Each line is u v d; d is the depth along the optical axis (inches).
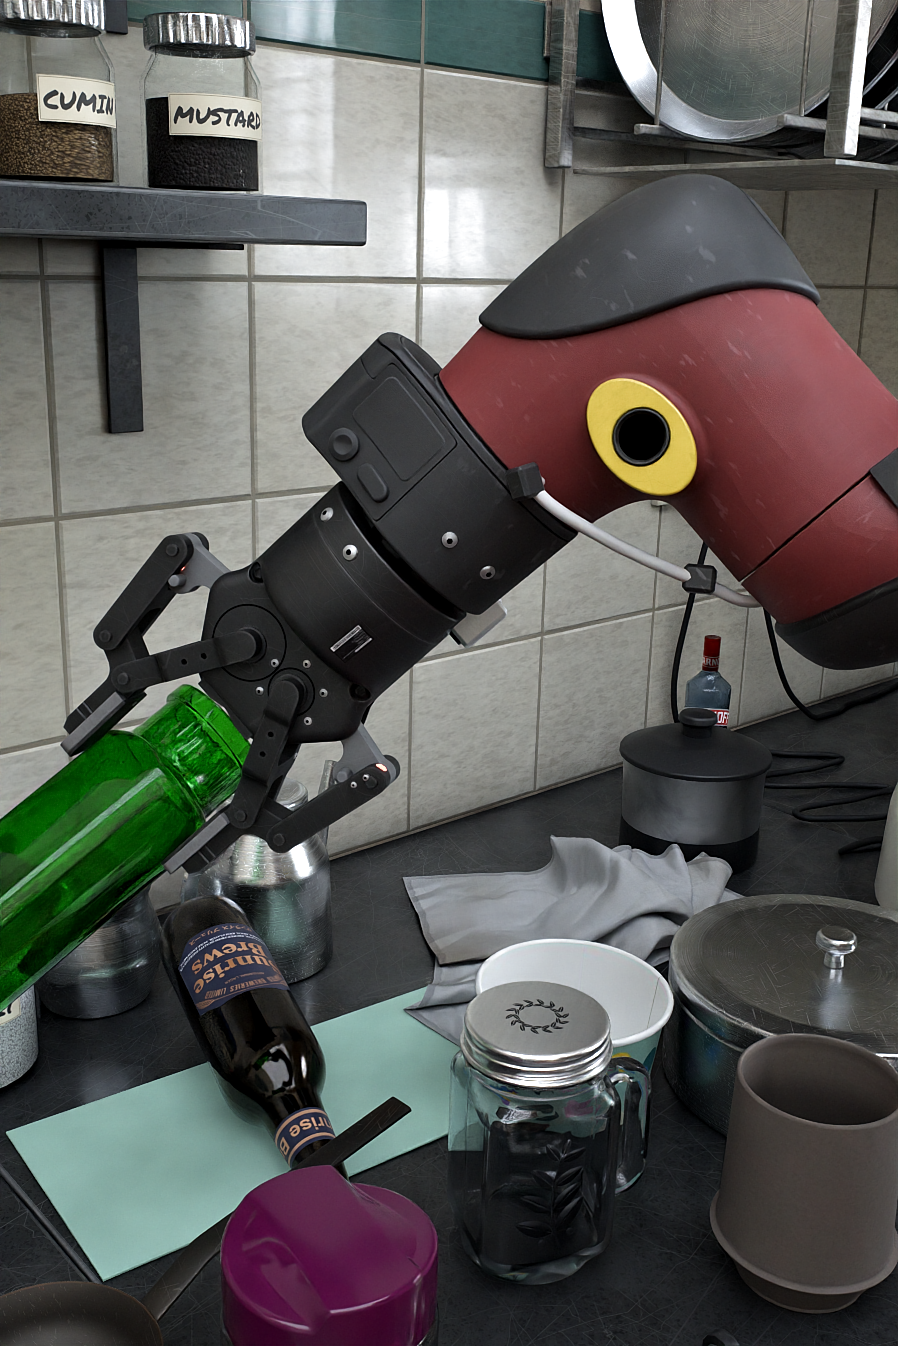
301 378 38.45
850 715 58.97
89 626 35.89
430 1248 20.65
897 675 64.61
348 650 20.61
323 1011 34.79
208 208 27.99
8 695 34.83
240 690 21.99
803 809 47.67
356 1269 20.04
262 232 28.95
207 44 29.67
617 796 49.32
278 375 37.93
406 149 38.98
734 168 37.98
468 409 19.53
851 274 54.55
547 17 41.03
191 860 22.78
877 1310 25.32
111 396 34.55
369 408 20.12
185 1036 33.52
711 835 42.45
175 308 35.38
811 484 18.30
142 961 34.06
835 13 36.88
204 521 37.45
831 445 18.27
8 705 34.90
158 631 37.30
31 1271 25.70
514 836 45.66
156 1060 32.49
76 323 33.70
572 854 40.70
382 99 38.05
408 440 19.93
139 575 22.00
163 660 21.93
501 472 19.45
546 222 43.17
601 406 18.76
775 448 18.37
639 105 44.65
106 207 26.55
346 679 21.57
